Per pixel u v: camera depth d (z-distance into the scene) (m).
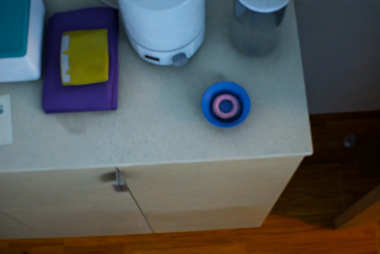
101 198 1.550
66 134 1.221
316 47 1.741
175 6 1.033
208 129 1.219
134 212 1.770
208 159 1.203
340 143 2.364
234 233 2.263
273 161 1.278
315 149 2.359
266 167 1.326
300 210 2.285
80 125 1.227
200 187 1.484
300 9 1.516
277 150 1.202
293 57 1.264
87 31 1.246
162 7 1.032
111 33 1.260
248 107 1.206
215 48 1.274
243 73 1.255
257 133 1.214
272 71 1.255
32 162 1.204
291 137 1.210
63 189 1.427
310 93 2.105
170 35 1.128
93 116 1.232
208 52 1.271
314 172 2.330
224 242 2.254
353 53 1.793
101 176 1.321
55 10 1.311
